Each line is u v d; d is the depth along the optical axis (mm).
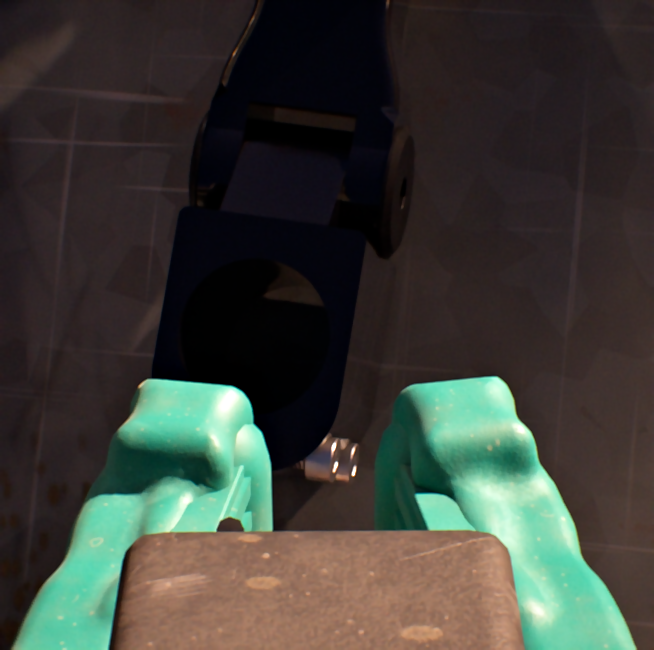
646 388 362
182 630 137
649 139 369
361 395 353
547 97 374
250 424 227
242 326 378
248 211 338
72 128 390
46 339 385
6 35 396
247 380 376
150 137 387
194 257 338
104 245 385
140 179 386
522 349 367
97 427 380
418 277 373
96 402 381
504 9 378
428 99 378
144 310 382
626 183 369
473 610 138
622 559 358
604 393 363
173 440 217
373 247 341
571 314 367
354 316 332
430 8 381
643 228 367
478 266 371
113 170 387
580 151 371
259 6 351
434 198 375
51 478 380
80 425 381
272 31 350
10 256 389
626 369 363
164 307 338
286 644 135
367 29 346
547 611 198
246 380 376
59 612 199
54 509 379
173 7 390
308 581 142
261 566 143
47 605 200
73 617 198
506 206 372
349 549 145
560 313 367
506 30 377
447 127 376
